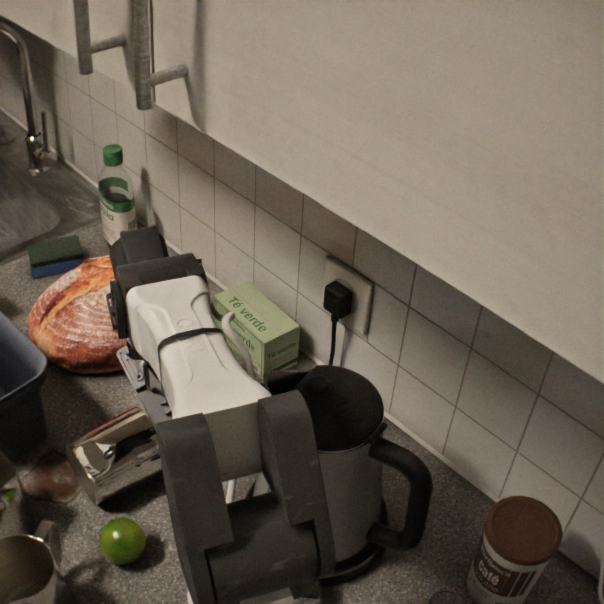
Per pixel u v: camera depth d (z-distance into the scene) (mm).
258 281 1180
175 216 1298
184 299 566
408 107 410
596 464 806
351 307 1013
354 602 835
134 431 900
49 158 1469
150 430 907
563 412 815
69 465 957
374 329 1012
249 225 1136
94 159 1461
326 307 1013
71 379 1080
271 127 507
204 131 570
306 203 1012
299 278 1094
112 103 1312
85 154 1485
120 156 1233
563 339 393
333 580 843
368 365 1054
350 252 984
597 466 805
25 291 1228
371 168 452
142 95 536
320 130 472
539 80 340
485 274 417
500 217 393
